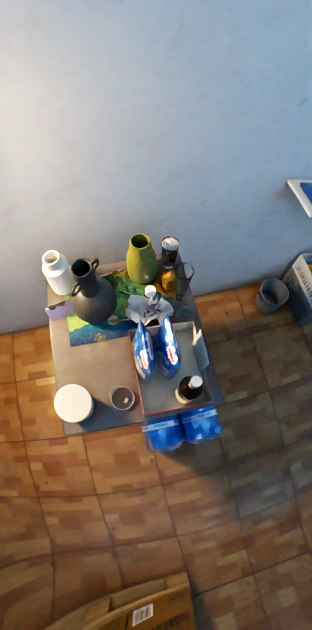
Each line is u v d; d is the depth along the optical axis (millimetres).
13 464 1676
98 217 1268
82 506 1587
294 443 1806
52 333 1135
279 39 636
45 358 2038
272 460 1758
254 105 868
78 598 1309
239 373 2035
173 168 1108
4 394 1901
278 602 1332
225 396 1963
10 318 1908
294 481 1673
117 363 1094
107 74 675
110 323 1159
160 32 579
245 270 2087
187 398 862
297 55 681
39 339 2097
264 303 2123
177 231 1499
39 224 1203
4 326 1995
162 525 1549
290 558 1417
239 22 586
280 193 1371
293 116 921
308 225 1702
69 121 802
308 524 1506
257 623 1298
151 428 1258
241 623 1294
